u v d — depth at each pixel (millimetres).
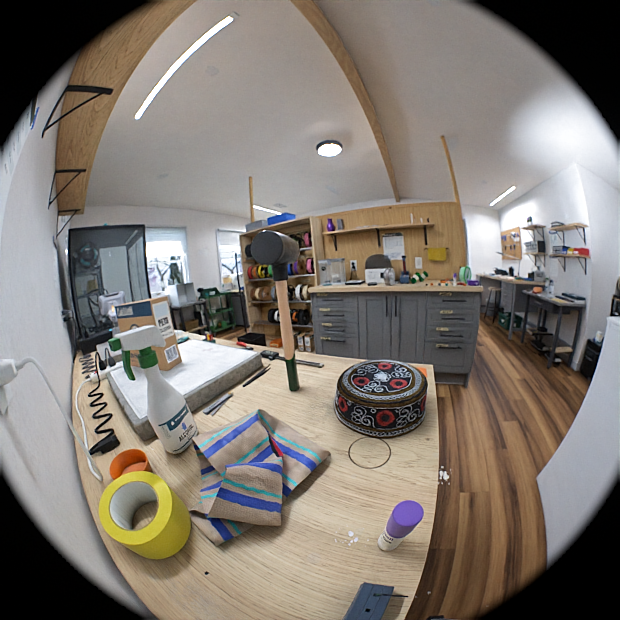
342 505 175
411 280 1577
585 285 767
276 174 2597
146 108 686
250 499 150
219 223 3968
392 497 173
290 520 157
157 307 452
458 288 1270
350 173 2727
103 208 1770
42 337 218
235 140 1578
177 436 250
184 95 744
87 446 180
